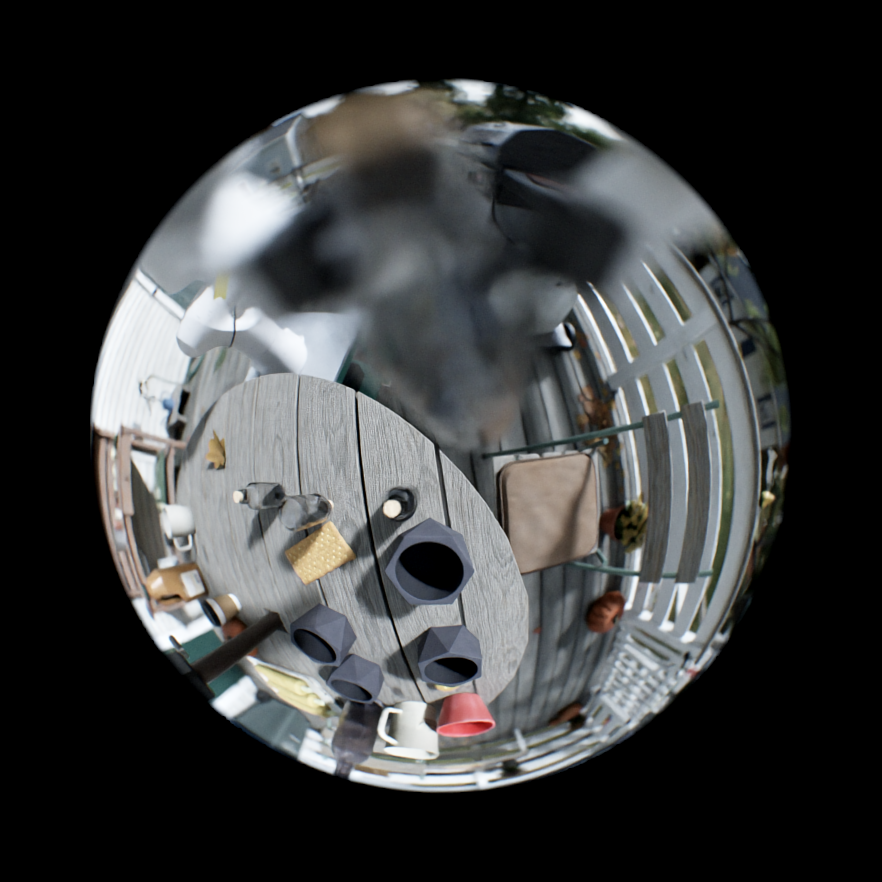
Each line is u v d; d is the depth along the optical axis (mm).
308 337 542
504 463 564
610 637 787
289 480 290
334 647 178
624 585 881
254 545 265
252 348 342
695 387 468
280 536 273
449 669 206
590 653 767
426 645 213
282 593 251
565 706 584
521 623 255
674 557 542
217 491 277
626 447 1049
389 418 310
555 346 984
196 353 195
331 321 551
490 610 262
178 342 144
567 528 487
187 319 140
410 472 298
